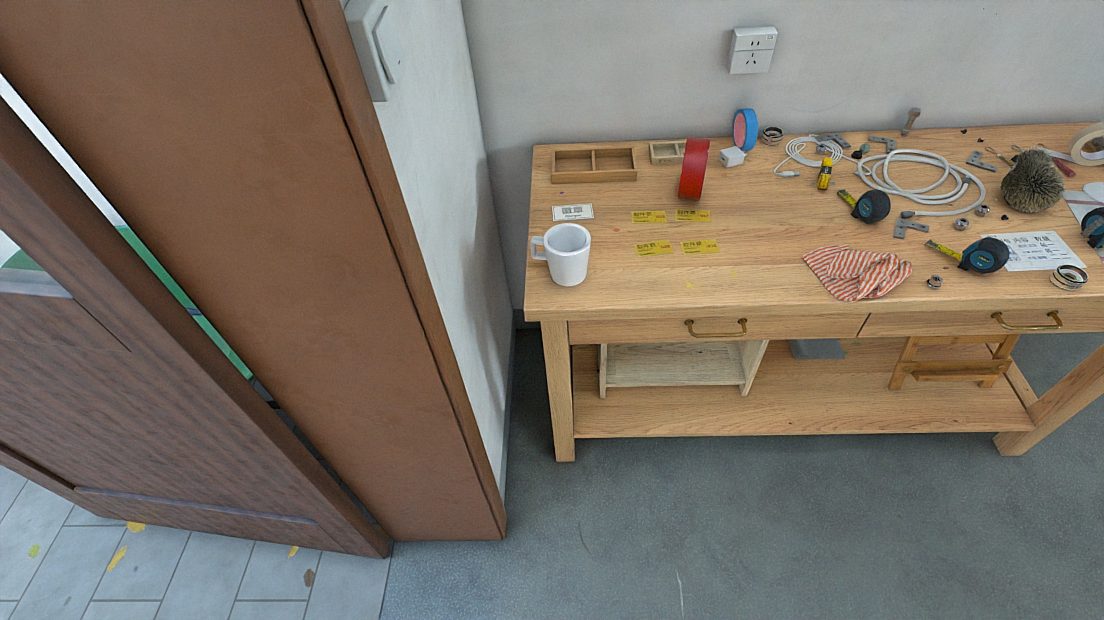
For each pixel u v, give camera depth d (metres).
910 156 1.292
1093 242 1.077
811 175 1.277
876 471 1.599
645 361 1.598
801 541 1.487
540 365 1.901
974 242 1.049
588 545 1.510
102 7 0.473
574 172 1.284
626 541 1.511
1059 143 1.304
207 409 0.910
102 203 1.588
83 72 0.517
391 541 1.544
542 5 1.168
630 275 1.105
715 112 1.351
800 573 1.436
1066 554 1.431
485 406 1.335
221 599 1.470
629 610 1.402
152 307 0.707
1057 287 1.026
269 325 0.806
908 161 1.291
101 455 1.217
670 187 1.277
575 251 1.020
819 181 1.232
